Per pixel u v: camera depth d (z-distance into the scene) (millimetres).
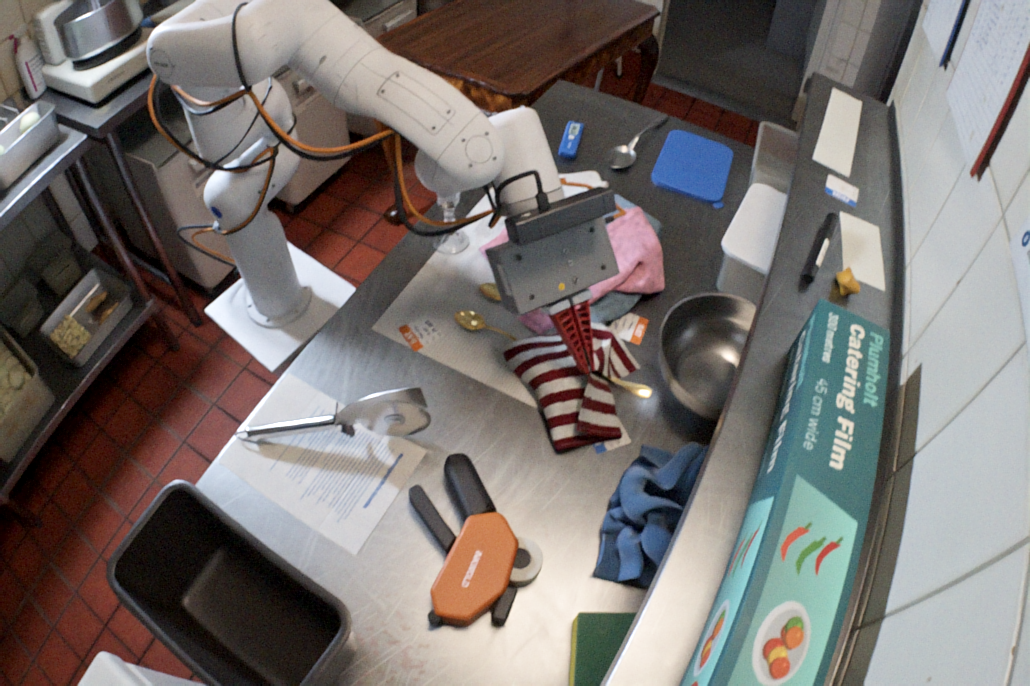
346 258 2152
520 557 654
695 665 371
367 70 582
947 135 566
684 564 443
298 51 564
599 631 599
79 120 1238
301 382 832
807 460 408
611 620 606
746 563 387
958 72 517
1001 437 286
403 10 2153
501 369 855
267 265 929
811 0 3026
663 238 1024
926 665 249
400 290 938
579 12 1834
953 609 255
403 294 932
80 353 1493
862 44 2196
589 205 652
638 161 1154
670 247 1011
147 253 2106
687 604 423
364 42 582
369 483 746
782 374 553
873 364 462
